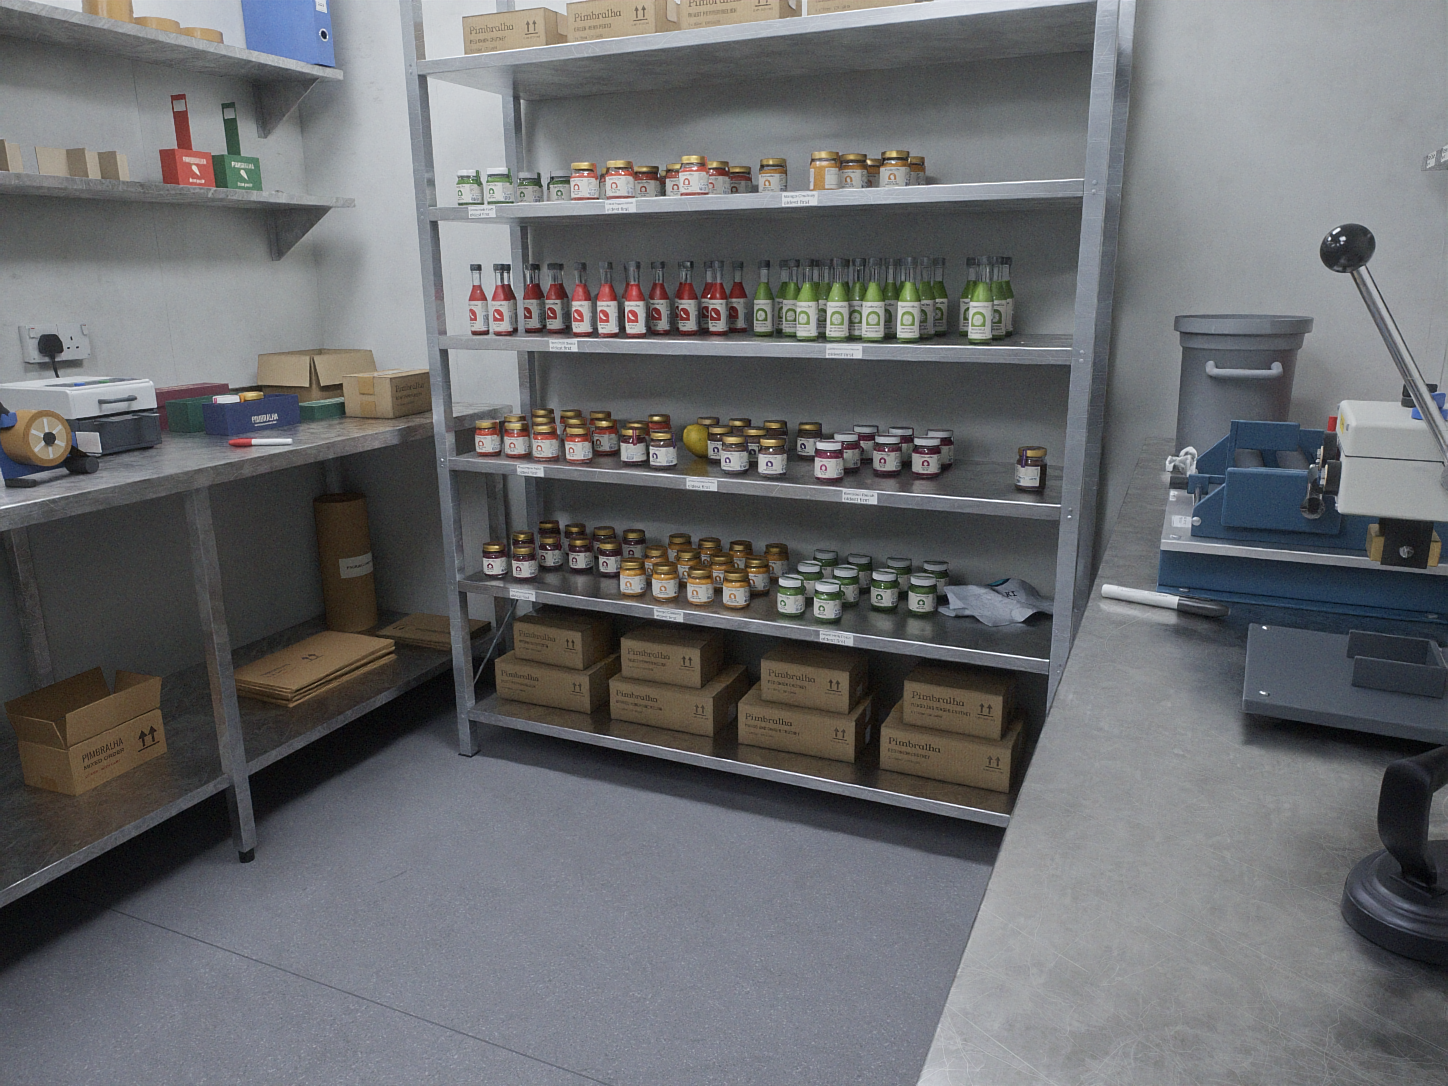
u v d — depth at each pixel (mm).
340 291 3175
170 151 2562
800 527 2722
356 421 2676
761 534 2774
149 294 2700
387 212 3034
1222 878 641
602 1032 1781
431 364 2549
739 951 1988
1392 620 1100
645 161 2664
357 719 3044
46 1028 1805
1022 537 2488
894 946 1998
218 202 2710
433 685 3289
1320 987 543
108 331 2608
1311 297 2128
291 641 3057
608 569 2688
